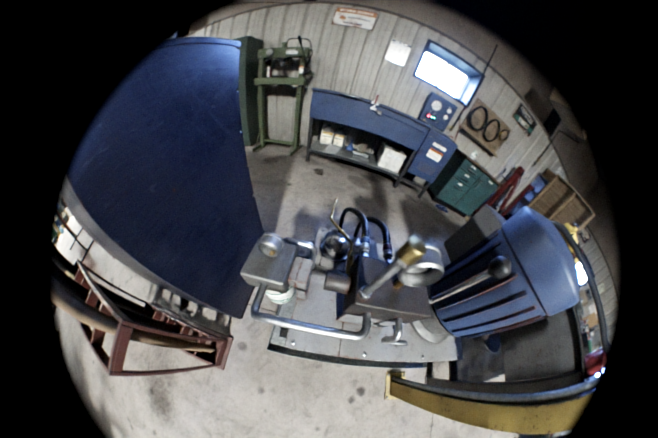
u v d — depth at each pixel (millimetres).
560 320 178
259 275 253
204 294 369
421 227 1540
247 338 666
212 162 265
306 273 292
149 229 161
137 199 118
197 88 107
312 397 590
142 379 334
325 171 1731
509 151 1232
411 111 1422
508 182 1421
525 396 123
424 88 1071
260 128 1614
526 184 1478
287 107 1590
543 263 102
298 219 1169
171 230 216
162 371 219
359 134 1909
